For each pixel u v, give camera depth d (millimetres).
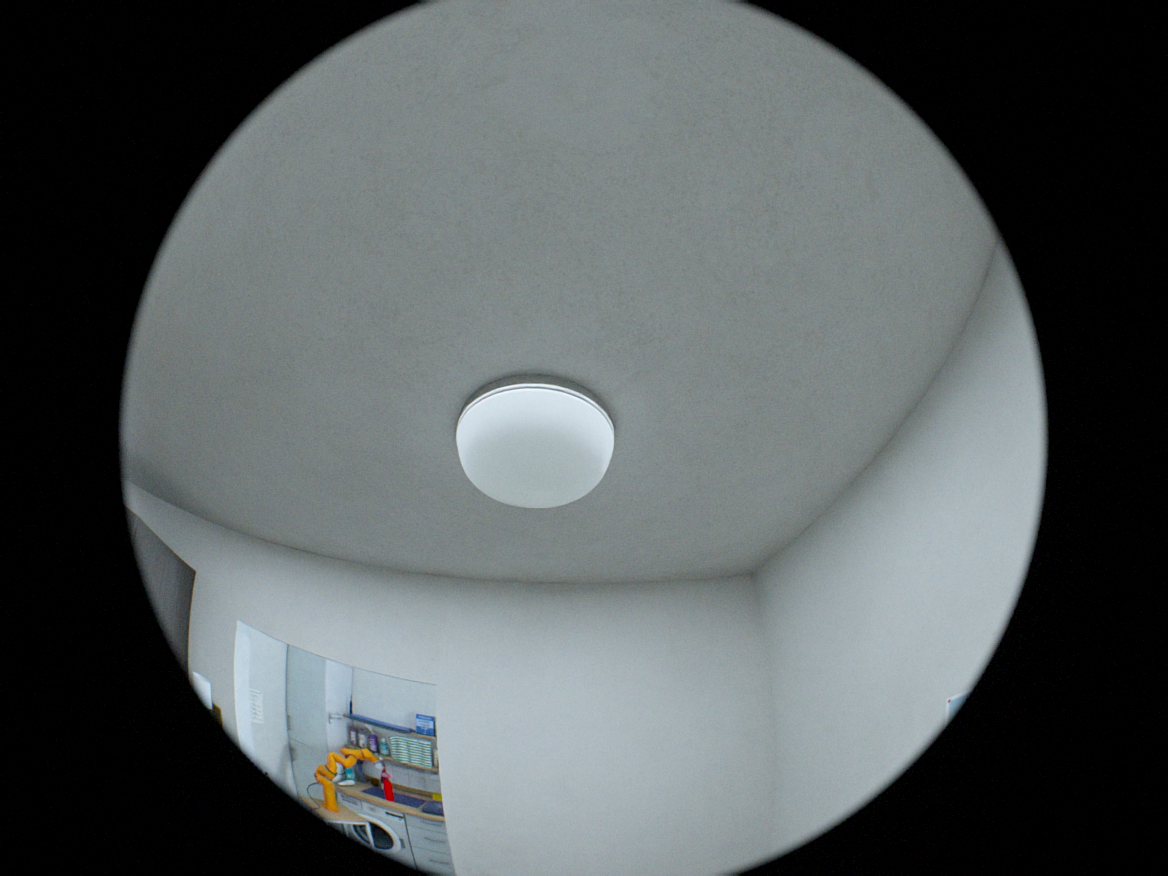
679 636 1216
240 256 325
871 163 275
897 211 322
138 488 878
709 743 931
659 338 537
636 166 343
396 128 269
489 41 197
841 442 755
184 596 709
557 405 558
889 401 650
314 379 542
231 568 975
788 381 606
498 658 1087
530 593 1260
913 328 491
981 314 390
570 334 526
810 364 575
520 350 543
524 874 466
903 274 408
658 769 861
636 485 826
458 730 884
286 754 1167
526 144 316
